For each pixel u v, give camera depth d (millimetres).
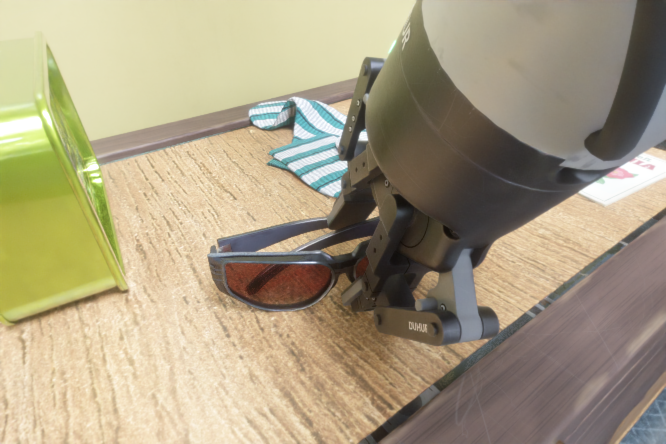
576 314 246
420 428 192
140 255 305
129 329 250
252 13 521
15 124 200
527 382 211
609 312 247
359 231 267
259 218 341
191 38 492
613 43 79
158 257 303
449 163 118
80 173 325
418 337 169
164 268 293
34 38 297
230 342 241
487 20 91
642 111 78
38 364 232
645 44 70
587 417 226
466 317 158
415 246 169
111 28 443
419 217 166
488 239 148
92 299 270
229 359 232
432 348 236
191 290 275
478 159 112
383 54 674
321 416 205
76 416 207
